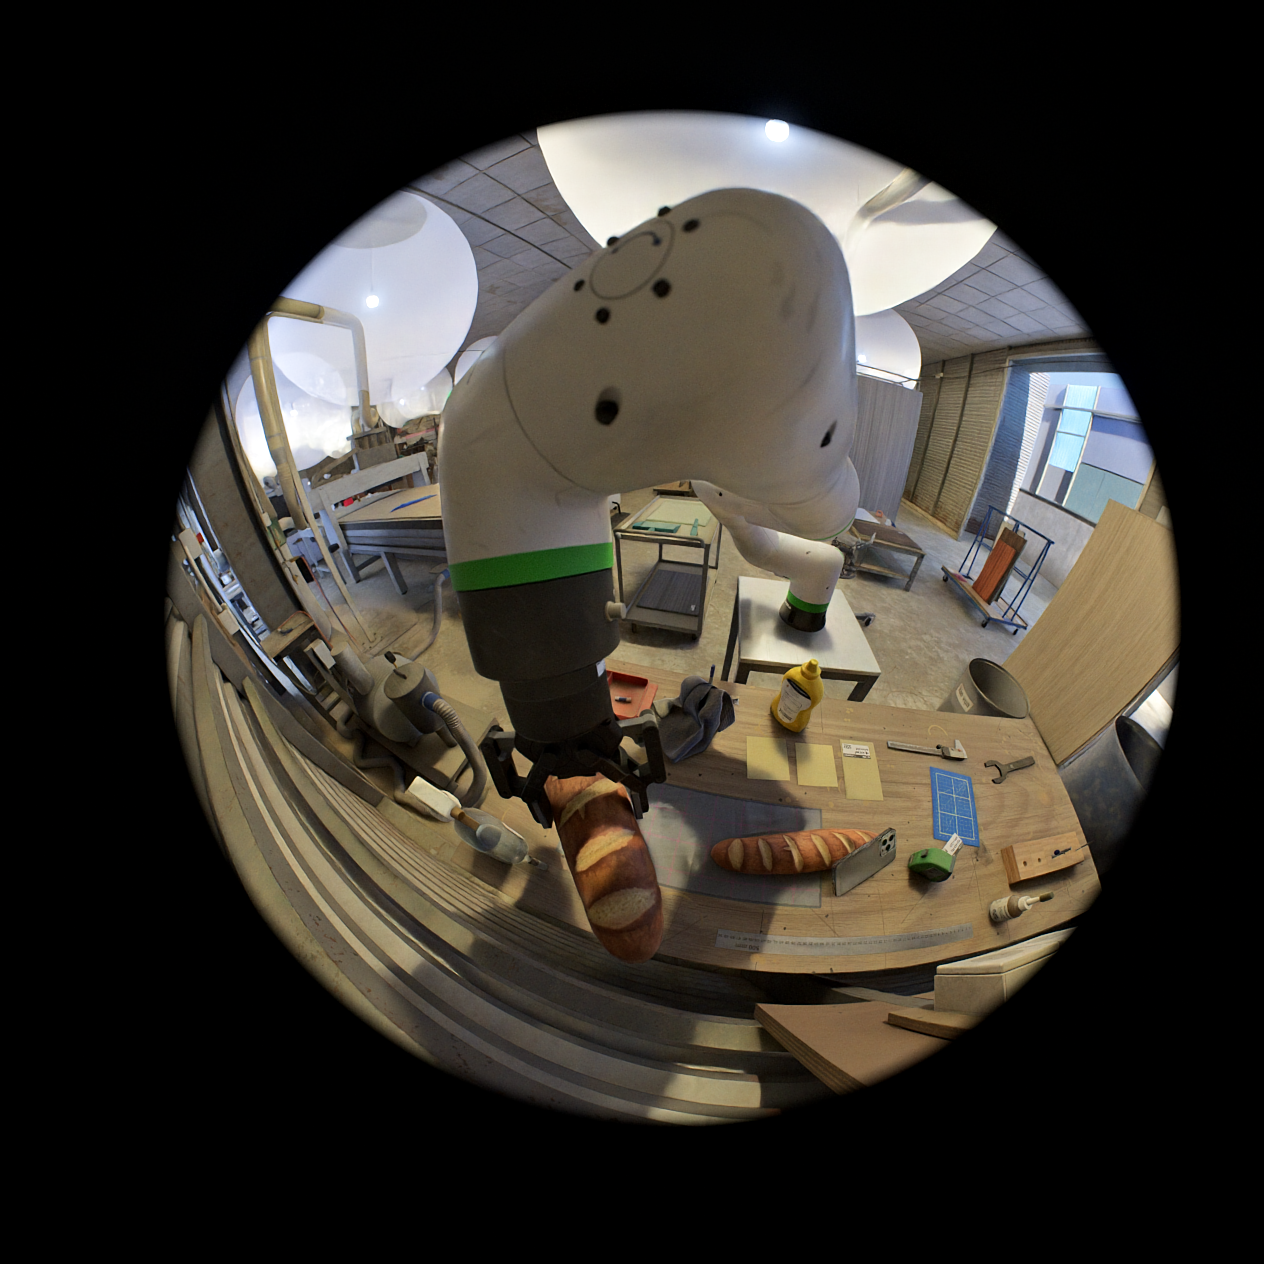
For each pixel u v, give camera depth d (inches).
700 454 3.51
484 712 58.65
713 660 79.13
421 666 42.35
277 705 20.63
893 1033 3.00
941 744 22.23
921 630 91.05
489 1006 5.27
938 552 160.95
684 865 16.30
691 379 2.47
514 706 6.55
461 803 41.66
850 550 77.75
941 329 121.70
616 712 26.29
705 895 14.66
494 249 79.16
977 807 16.41
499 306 152.86
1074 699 41.15
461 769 48.11
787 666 30.04
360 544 89.55
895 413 125.61
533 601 5.42
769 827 18.28
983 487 196.99
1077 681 41.35
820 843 15.54
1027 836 12.66
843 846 15.05
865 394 125.71
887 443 136.17
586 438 3.51
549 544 5.30
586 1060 4.13
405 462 112.58
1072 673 43.58
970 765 19.79
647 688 27.42
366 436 93.14
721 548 137.33
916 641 86.05
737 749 23.71
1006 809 15.34
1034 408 131.70
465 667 72.98
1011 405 142.44
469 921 14.62
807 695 22.15
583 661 6.24
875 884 13.85
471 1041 2.96
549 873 15.19
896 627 92.22
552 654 5.79
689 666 77.23
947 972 3.89
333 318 33.33
